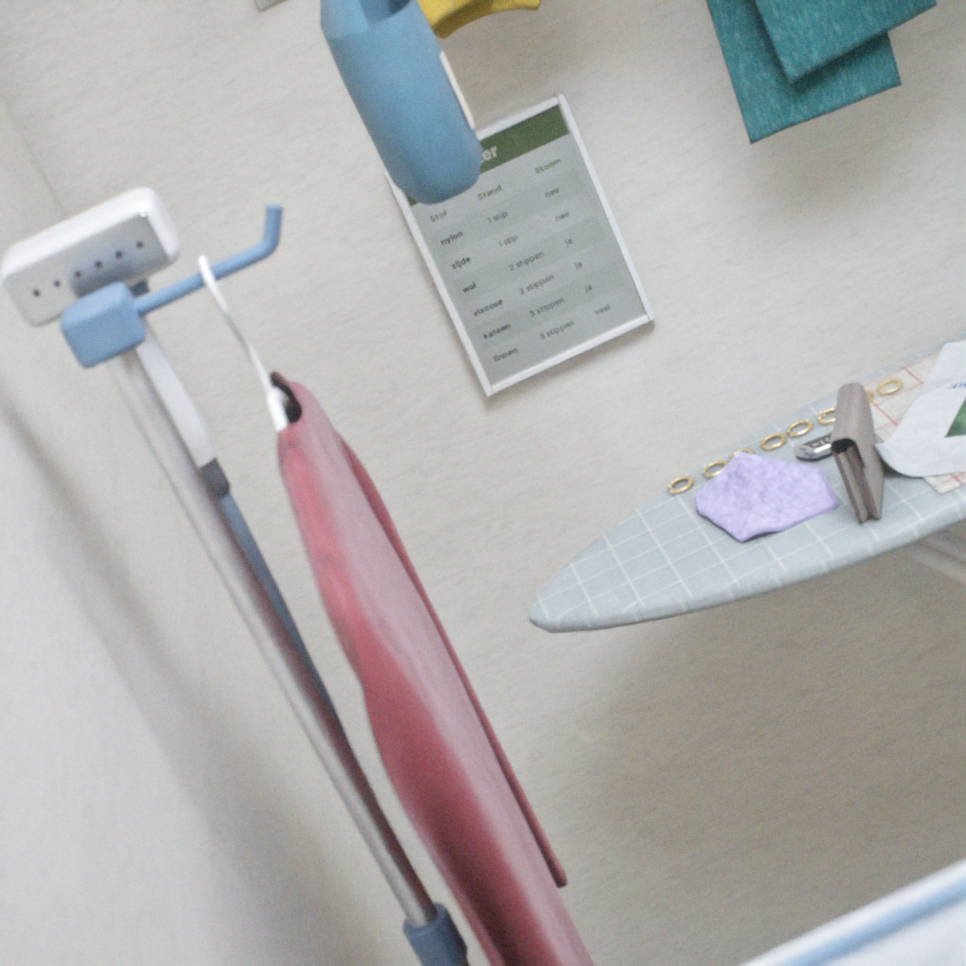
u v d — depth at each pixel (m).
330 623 1.131
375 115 1.577
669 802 2.447
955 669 2.447
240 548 1.323
